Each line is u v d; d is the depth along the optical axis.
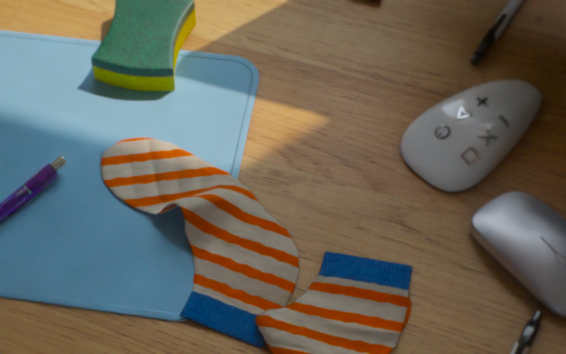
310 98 1.036
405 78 1.043
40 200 0.990
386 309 0.919
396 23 1.076
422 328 0.914
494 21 1.072
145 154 1.007
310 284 0.939
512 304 0.922
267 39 1.073
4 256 0.963
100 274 0.950
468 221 0.963
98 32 1.086
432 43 1.062
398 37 1.067
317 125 1.020
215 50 1.069
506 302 0.923
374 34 1.070
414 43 1.063
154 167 1.000
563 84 1.031
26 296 0.943
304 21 1.082
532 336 0.897
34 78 1.059
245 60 1.059
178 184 0.990
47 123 1.032
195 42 1.075
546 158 0.992
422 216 0.967
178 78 1.052
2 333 0.928
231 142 1.013
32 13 1.102
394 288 0.928
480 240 0.939
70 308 0.937
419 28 1.072
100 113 1.035
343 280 0.934
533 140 1.002
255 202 0.978
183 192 0.985
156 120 1.028
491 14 1.077
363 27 1.075
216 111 1.031
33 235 0.972
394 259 0.947
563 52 1.050
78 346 0.919
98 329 0.926
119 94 1.045
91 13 1.099
